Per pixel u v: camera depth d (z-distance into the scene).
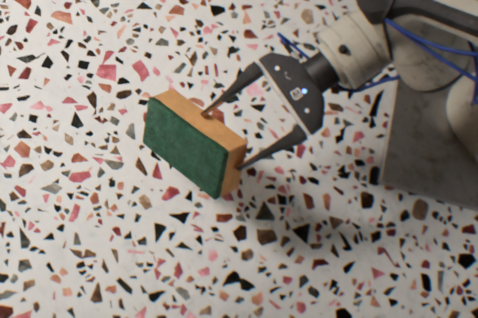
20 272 1.331
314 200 1.375
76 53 1.470
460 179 1.372
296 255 1.341
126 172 1.392
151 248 1.346
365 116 1.430
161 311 1.308
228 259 1.339
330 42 1.180
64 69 1.459
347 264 1.334
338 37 1.178
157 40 1.480
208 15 1.499
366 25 1.168
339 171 1.393
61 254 1.342
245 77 1.235
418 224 1.358
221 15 1.499
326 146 1.409
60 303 1.313
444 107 1.421
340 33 1.179
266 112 1.432
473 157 1.379
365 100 1.441
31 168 1.394
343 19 1.194
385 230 1.355
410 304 1.308
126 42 1.479
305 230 1.356
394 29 1.063
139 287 1.322
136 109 1.433
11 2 1.506
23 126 1.421
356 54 1.165
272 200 1.375
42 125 1.422
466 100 1.368
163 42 1.479
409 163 1.383
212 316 1.305
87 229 1.357
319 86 1.196
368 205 1.371
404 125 1.409
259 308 1.309
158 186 1.384
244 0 1.510
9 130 1.418
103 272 1.331
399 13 1.039
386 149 1.393
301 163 1.398
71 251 1.344
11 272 1.331
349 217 1.364
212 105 1.245
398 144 1.396
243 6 1.506
